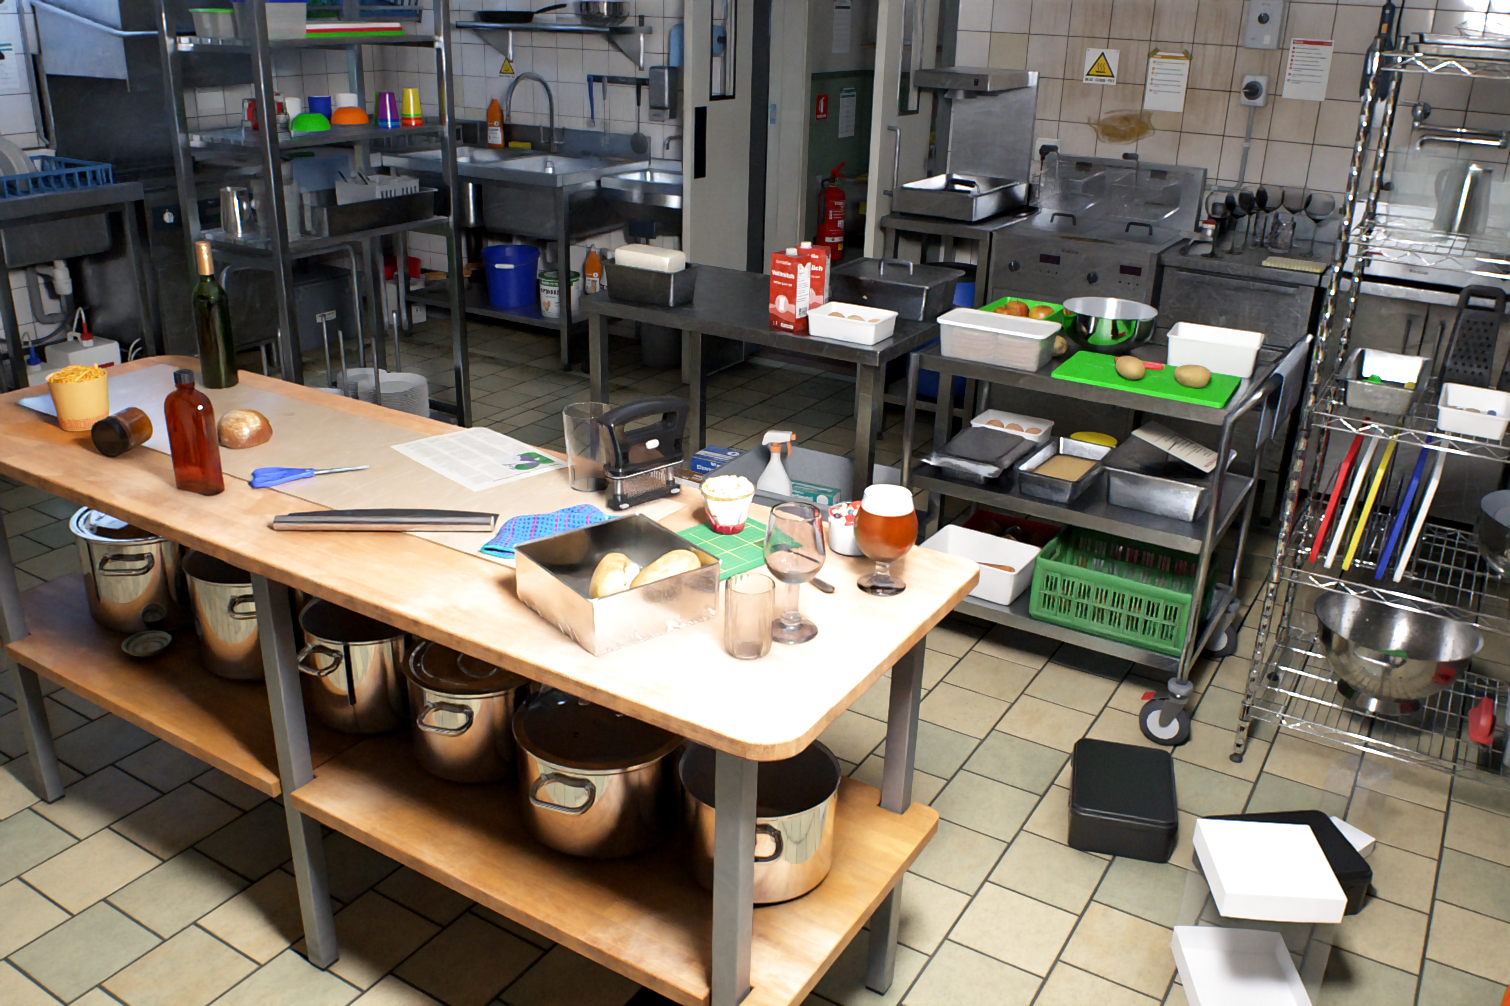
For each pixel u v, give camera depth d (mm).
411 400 4564
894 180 4904
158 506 2063
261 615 1986
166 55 3847
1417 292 3823
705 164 5396
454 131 4358
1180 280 4229
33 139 5203
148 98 5514
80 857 2527
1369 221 2780
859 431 3205
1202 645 3078
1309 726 2857
